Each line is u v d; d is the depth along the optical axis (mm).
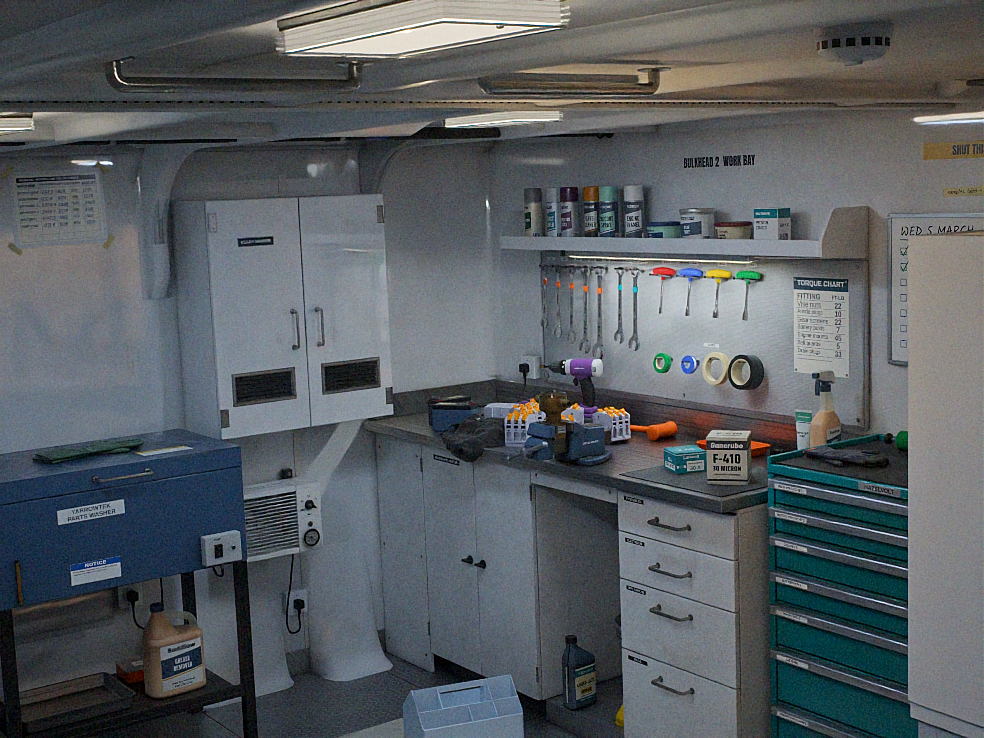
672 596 3989
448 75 2088
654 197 4709
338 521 5191
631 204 4642
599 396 5030
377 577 5313
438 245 5348
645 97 2699
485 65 2002
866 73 2810
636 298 4753
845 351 4092
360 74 2114
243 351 4588
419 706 4361
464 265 5427
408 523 5120
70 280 4524
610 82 2632
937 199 3803
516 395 5438
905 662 3486
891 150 3907
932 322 2431
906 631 3473
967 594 2429
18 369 4450
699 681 3935
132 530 4151
